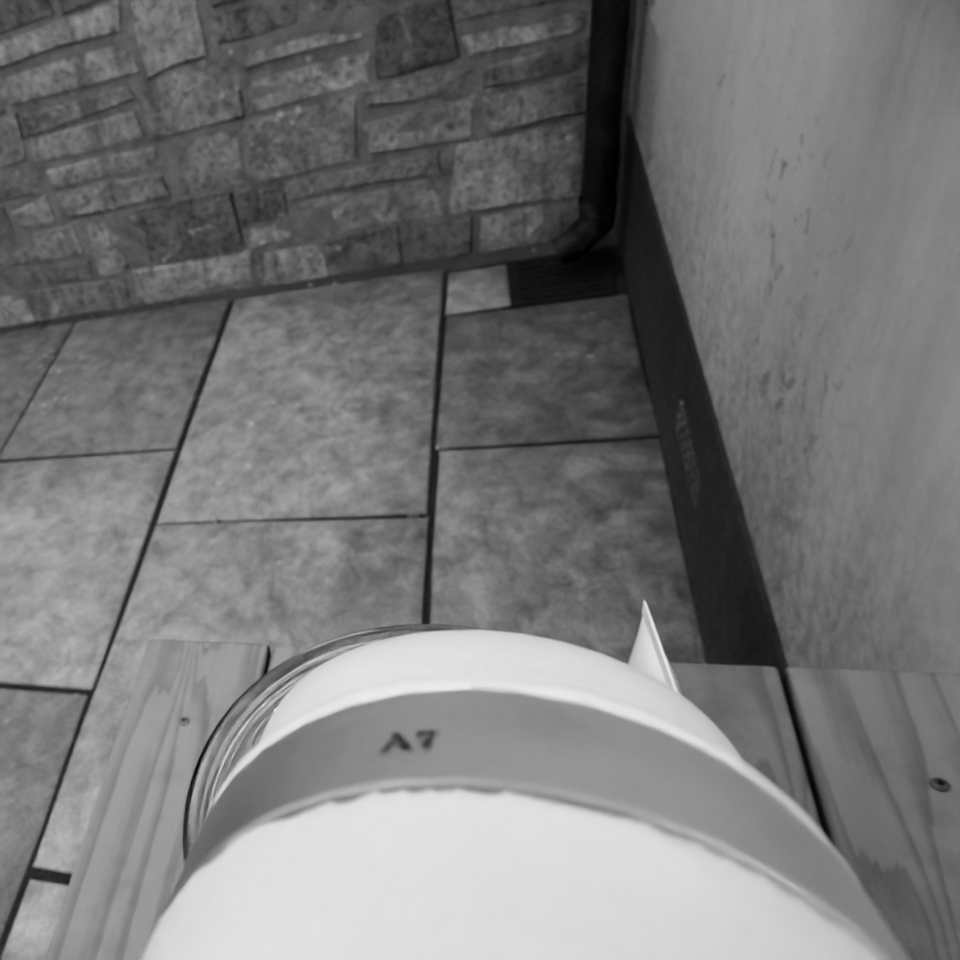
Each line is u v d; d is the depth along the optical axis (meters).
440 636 0.139
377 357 2.071
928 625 0.612
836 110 0.760
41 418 2.400
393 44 1.937
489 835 0.068
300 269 2.408
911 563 0.636
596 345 1.837
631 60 1.831
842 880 0.076
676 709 0.120
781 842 0.074
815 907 0.068
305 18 1.959
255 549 1.736
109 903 0.474
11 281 2.744
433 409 1.870
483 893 0.062
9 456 2.314
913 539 0.632
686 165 1.351
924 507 0.615
